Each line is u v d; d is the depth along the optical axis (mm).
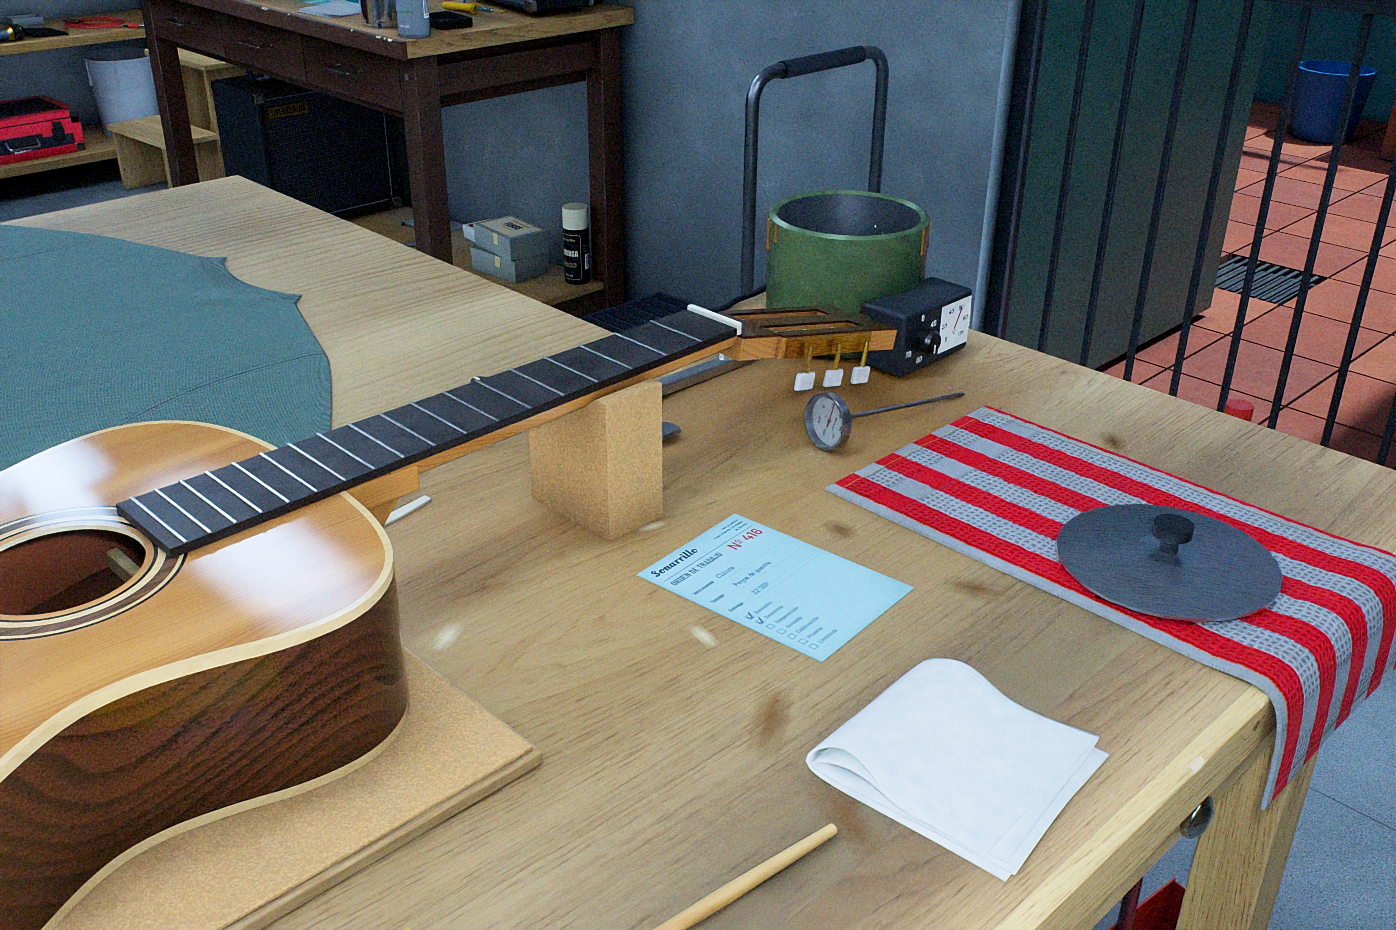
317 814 659
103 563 846
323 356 1181
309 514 731
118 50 4752
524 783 698
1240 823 1118
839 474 1003
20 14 4575
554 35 3026
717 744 727
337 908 621
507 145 3697
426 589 859
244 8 3182
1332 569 884
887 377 1161
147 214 1549
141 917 600
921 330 1142
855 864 649
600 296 3474
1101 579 858
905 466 1009
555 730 736
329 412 1081
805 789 696
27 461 782
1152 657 802
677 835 665
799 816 678
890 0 2639
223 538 708
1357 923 1726
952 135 2638
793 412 1098
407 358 1188
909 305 1144
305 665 642
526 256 3438
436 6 3151
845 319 1080
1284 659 794
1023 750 715
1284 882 1788
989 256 2712
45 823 578
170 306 1281
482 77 2985
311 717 656
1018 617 838
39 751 568
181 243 1459
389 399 1112
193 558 690
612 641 811
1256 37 3247
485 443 822
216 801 649
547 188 3630
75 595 821
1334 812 1908
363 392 1123
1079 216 2929
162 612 646
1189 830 821
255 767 652
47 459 785
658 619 832
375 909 621
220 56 3492
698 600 850
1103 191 2968
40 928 584
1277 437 1066
